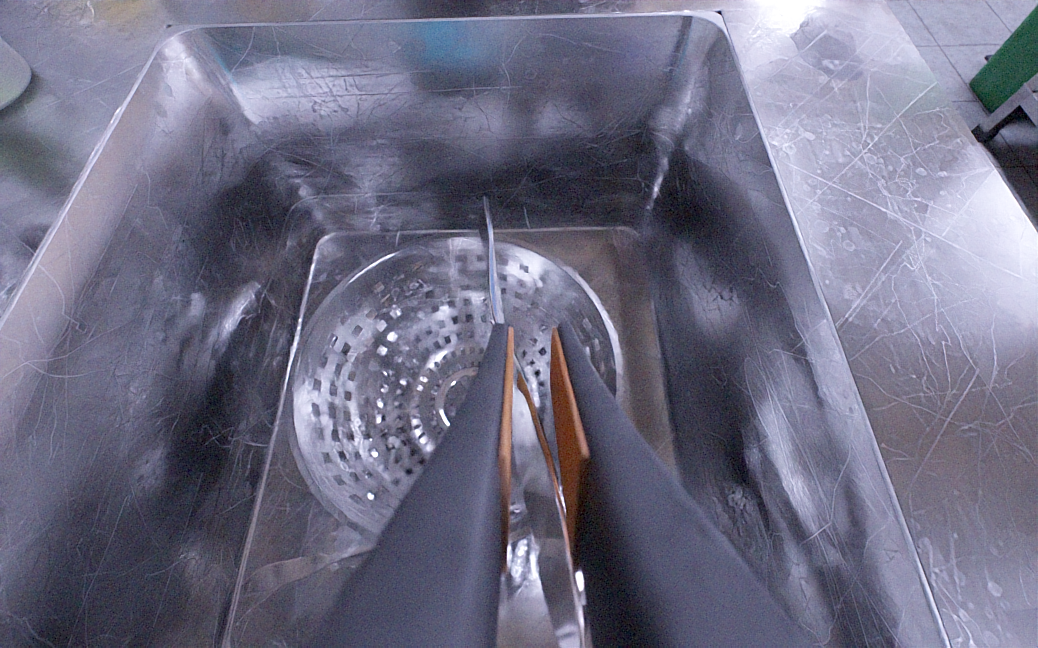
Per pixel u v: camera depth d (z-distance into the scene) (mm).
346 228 518
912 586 159
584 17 307
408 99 364
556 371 83
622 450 50
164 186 301
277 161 417
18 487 212
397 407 429
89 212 249
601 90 359
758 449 264
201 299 334
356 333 459
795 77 273
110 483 258
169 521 300
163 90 302
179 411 310
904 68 275
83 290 245
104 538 254
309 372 345
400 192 464
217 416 348
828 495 203
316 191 461
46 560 223
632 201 481
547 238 516
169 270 304
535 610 354
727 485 307
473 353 453
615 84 354
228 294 364
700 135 341
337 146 407
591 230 520
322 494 293
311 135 395
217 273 351
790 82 271
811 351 213
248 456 386
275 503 392
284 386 439
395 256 382
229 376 363
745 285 276
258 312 404
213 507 342
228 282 364
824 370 204
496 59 334
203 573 330
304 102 365
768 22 298
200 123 336
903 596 163
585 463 51
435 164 429
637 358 448
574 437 57
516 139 403
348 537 379
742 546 287
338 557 367
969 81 1486
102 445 254
